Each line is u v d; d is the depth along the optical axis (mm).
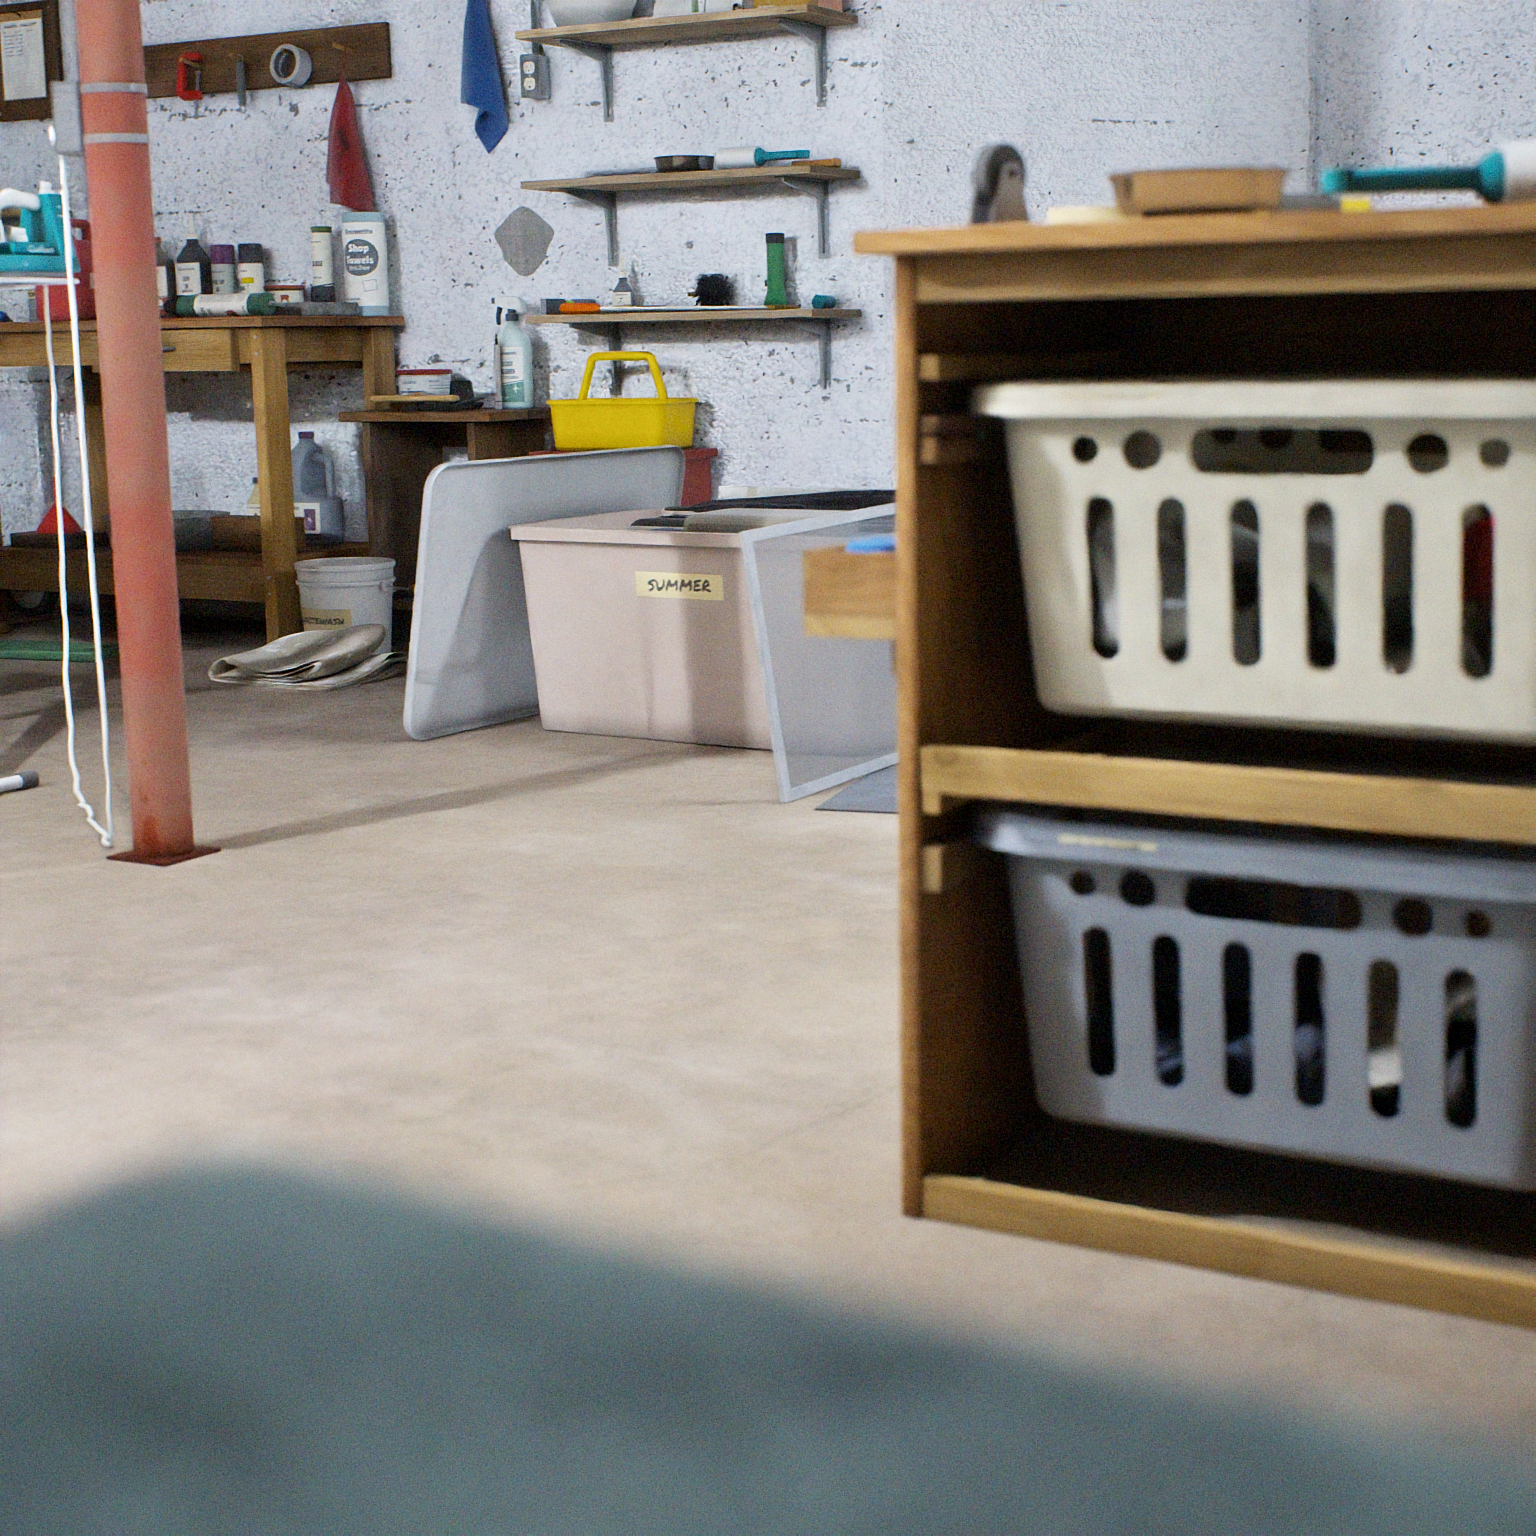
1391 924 1875
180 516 6505
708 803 3953
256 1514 234
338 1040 2642
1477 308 2145
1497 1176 1894
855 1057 2547
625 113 5829
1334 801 1831
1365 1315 1858
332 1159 325
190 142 6517
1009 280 1890
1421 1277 1861
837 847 3595
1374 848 2230
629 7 5648
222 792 4127
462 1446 252
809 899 3266
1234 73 5776
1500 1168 1890
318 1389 256
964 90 5552
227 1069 2543
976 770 1977
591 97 5879
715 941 3047
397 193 6208
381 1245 290
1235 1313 1867
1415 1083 1905
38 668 5779
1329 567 1906
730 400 5819
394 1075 2512
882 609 2004
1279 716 1918
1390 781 1814
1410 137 5772
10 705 5184
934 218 5581
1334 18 5815
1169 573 1995
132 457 3467
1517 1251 1981
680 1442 259
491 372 6154
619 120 5841
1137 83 5702
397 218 6224
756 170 5400
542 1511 243
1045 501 1965
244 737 4704
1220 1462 252
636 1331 281
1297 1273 1912
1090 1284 1928
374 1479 244
